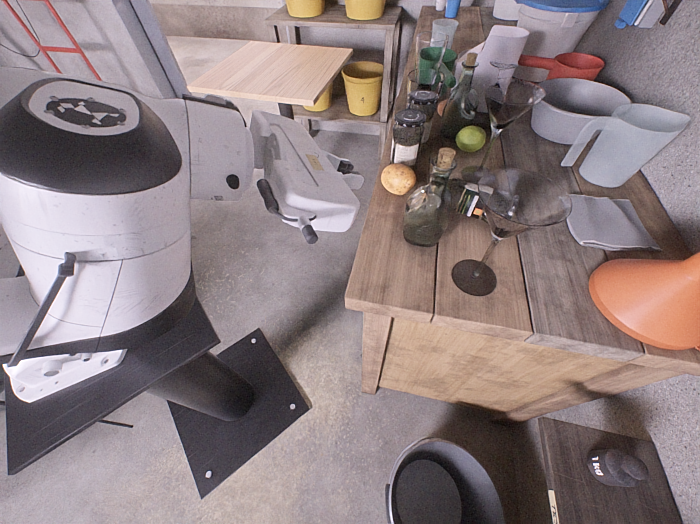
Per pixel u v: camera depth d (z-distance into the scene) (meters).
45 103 0.148
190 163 0.240
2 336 0.179
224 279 1.536
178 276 0.219
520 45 0.717
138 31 2.230
